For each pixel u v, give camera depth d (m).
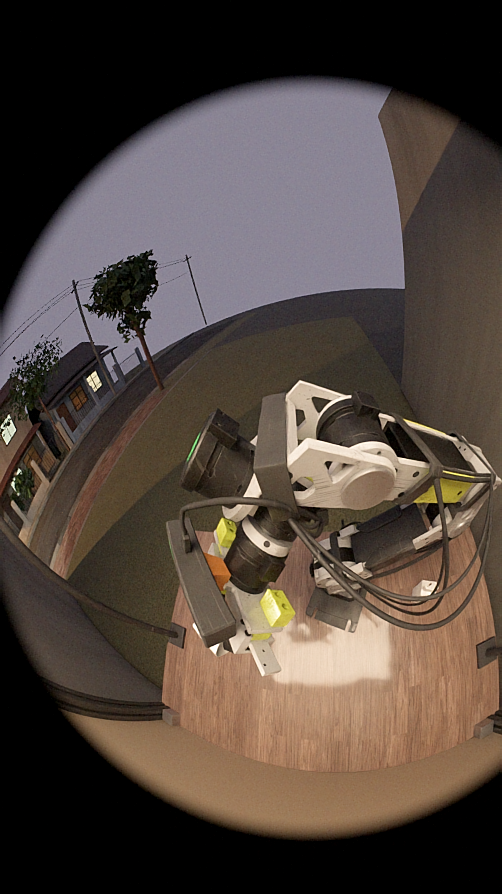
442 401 1.343
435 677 0.242
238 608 0.161
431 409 1.562
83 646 0.366
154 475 2.119
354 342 3.710
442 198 0.466
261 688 0.295
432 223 0.704
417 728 0.167
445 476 0.140
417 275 1.218
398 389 2.336
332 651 0.345
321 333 4.503
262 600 0.174
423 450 0.145
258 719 0.238
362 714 0.230
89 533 1.617
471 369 0.898
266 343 4.784
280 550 0.182
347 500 0.142
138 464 2.391
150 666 0.719
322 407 2.322
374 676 0.287
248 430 2.294
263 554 0.174
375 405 0.150
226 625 0.113
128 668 0.597
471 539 0.427
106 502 1.978
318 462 0.119
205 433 0.128
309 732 0.214
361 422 0.145
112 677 0.356
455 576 0.382
